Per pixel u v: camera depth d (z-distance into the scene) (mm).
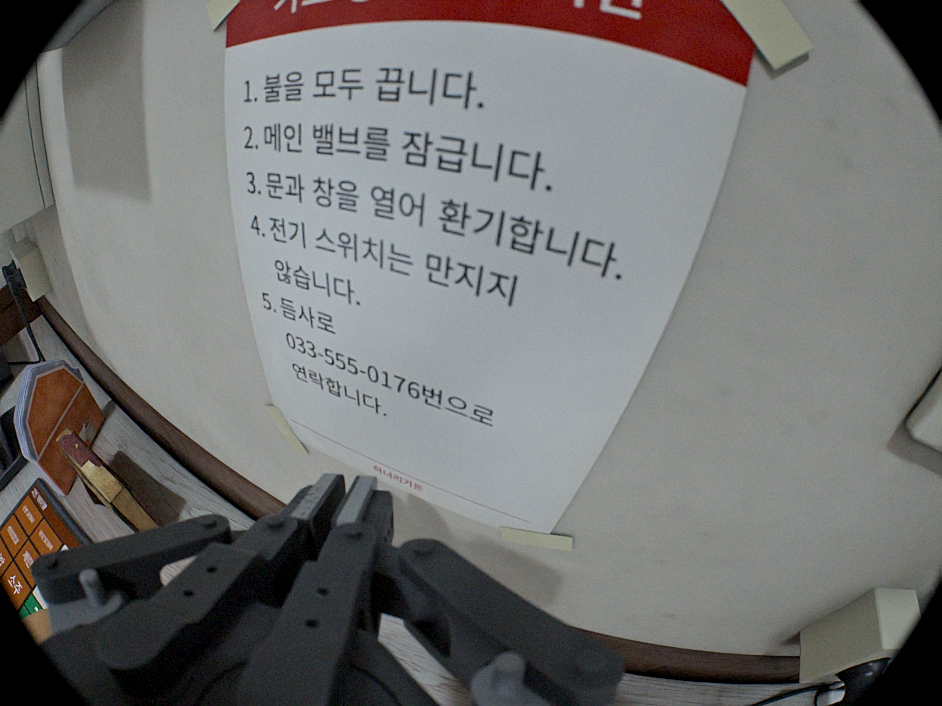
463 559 80
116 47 92
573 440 123
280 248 123
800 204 62
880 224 52
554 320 102
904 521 84
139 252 168
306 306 134
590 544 157
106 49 94
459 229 97
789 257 69
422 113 82
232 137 103
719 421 100
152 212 144
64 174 170
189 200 129
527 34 64
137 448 374
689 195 72
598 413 113
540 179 83
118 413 405
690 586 154
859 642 97
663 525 134
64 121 137
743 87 53
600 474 130
